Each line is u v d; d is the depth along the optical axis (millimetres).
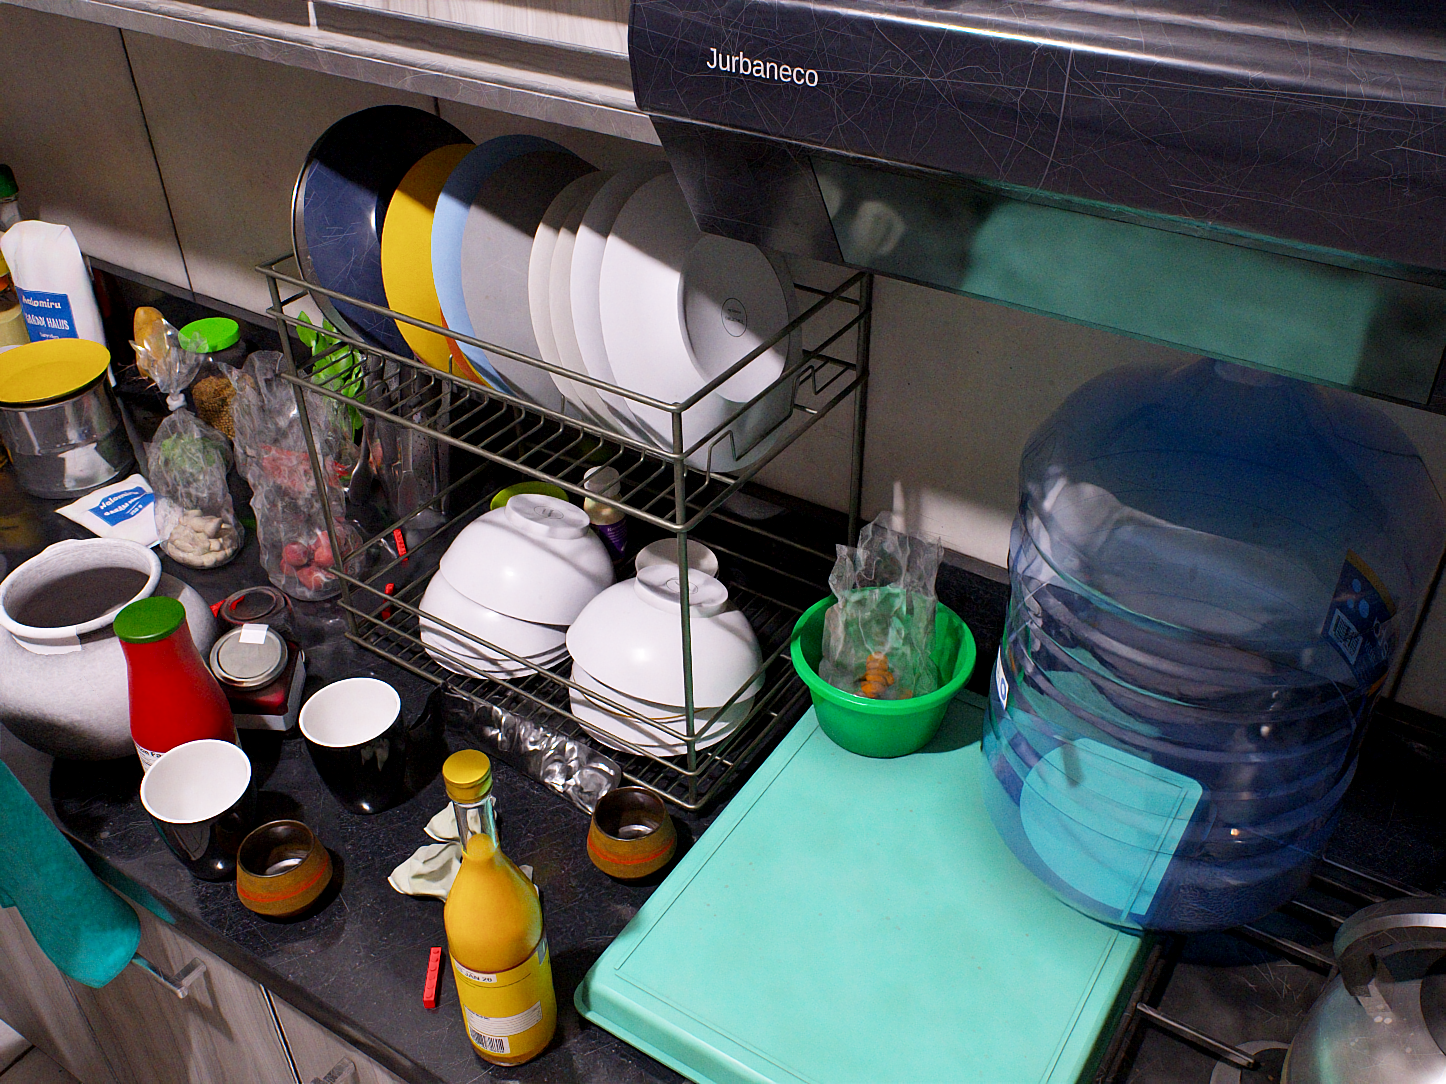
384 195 1119
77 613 1277
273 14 928
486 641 1193
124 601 1292
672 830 1098
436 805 1171
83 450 1543
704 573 1243
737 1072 916
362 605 1400
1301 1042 877
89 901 1143
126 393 1770
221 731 1117
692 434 1003
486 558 1267
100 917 1154
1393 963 852
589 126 801
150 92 1589
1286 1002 993
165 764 1081
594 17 755
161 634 1044
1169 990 1003
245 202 1597
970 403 1176
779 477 1349
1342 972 822
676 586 1207
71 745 1140
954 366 1165
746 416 1036
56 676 1121
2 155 1843
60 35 1629
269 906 1050
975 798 1111
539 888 1096
